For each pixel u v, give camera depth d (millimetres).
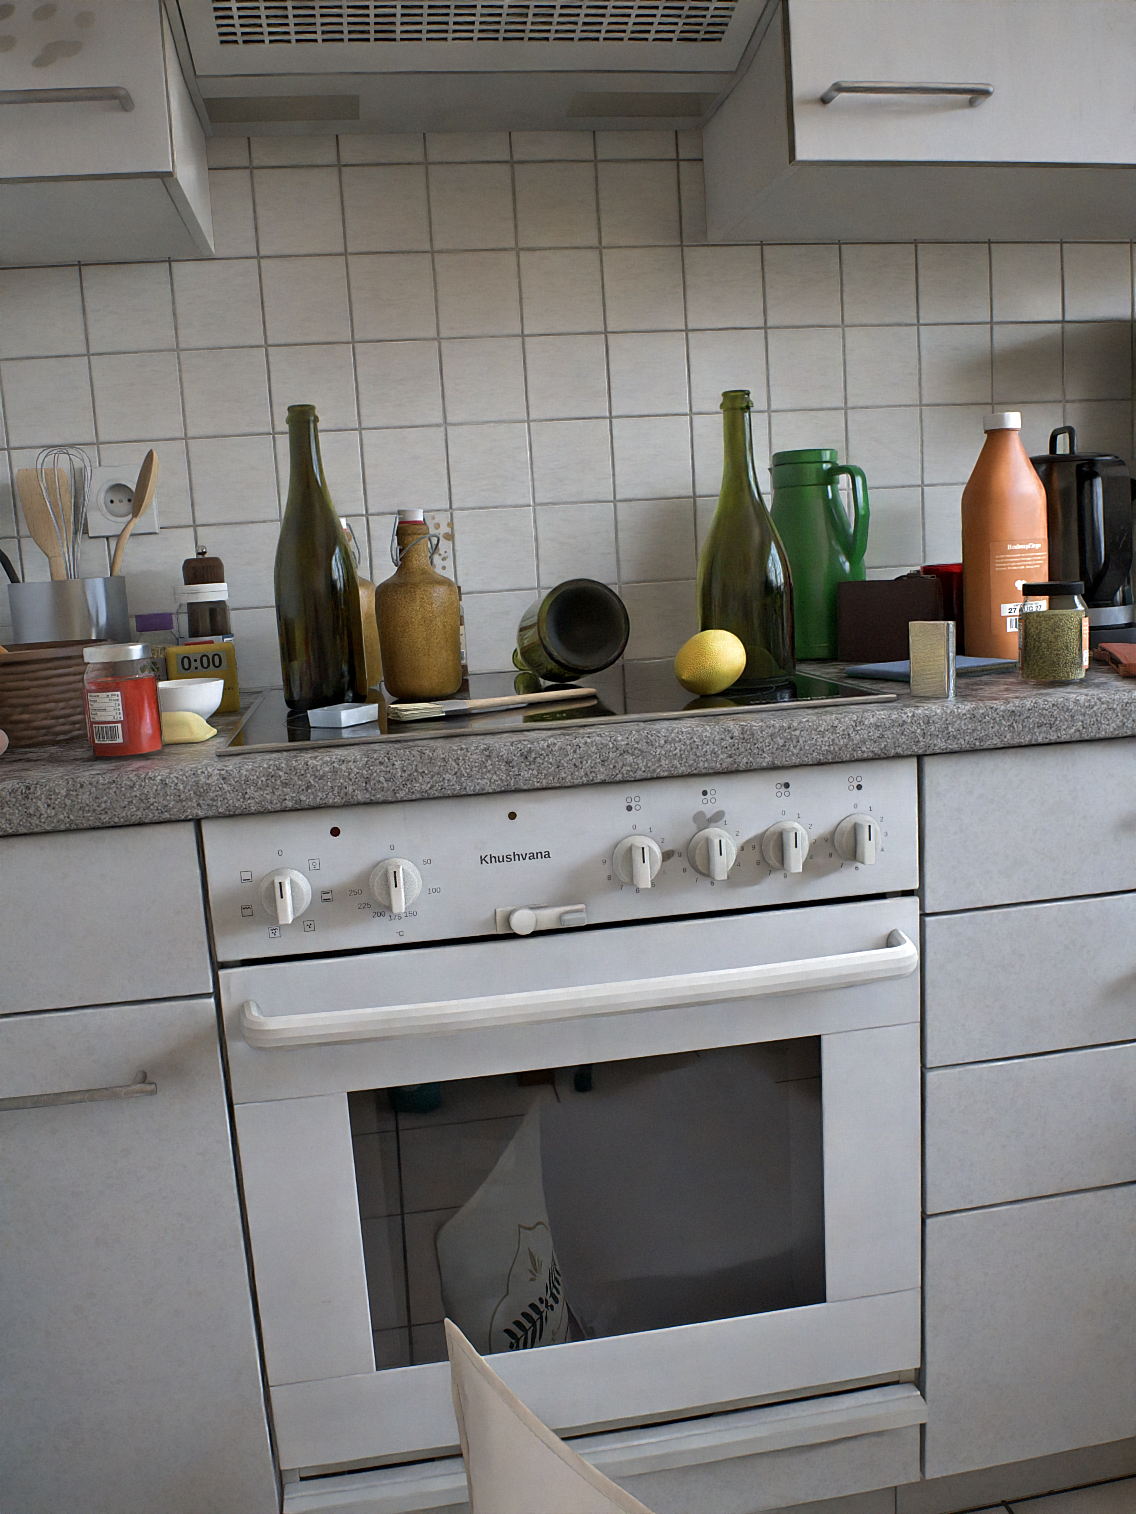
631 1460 1107
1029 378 1645
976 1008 1110
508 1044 1045
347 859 1000
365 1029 963
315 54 1242
